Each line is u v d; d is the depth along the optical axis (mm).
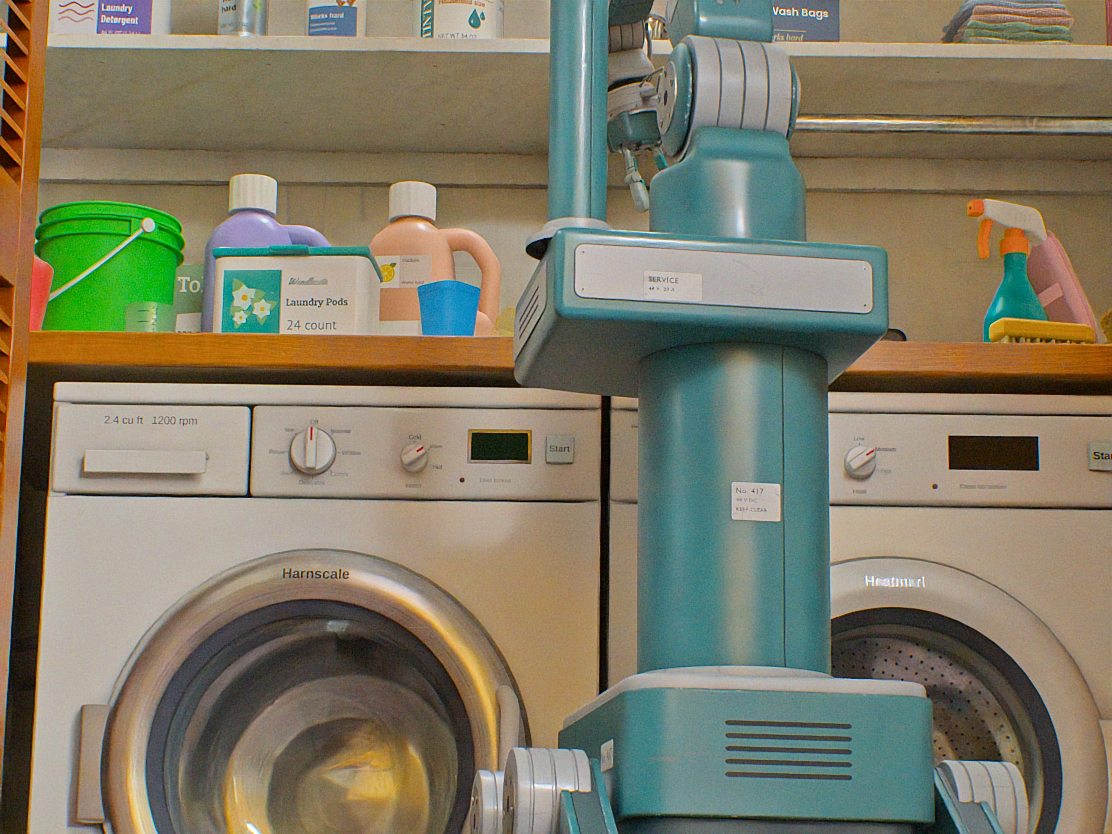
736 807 1914
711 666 2048
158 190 3476
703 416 2100
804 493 2101
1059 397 2651
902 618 2573
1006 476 2630
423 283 2937
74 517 2631
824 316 2074
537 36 3522
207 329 2916
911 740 1949
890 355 2638
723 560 2068
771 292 2070
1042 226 2895
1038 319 2853
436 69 3153
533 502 2634
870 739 1942
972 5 3136
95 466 2612
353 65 3143
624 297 2049
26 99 2571
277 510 2631
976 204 2875
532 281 2176
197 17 3531
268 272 2731
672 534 2094
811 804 1924
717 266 2067
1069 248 3449
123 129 3390
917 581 2561
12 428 2511
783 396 2106
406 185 2984
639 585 2132
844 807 1927
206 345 2645
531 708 2584
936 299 3434
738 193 2171
